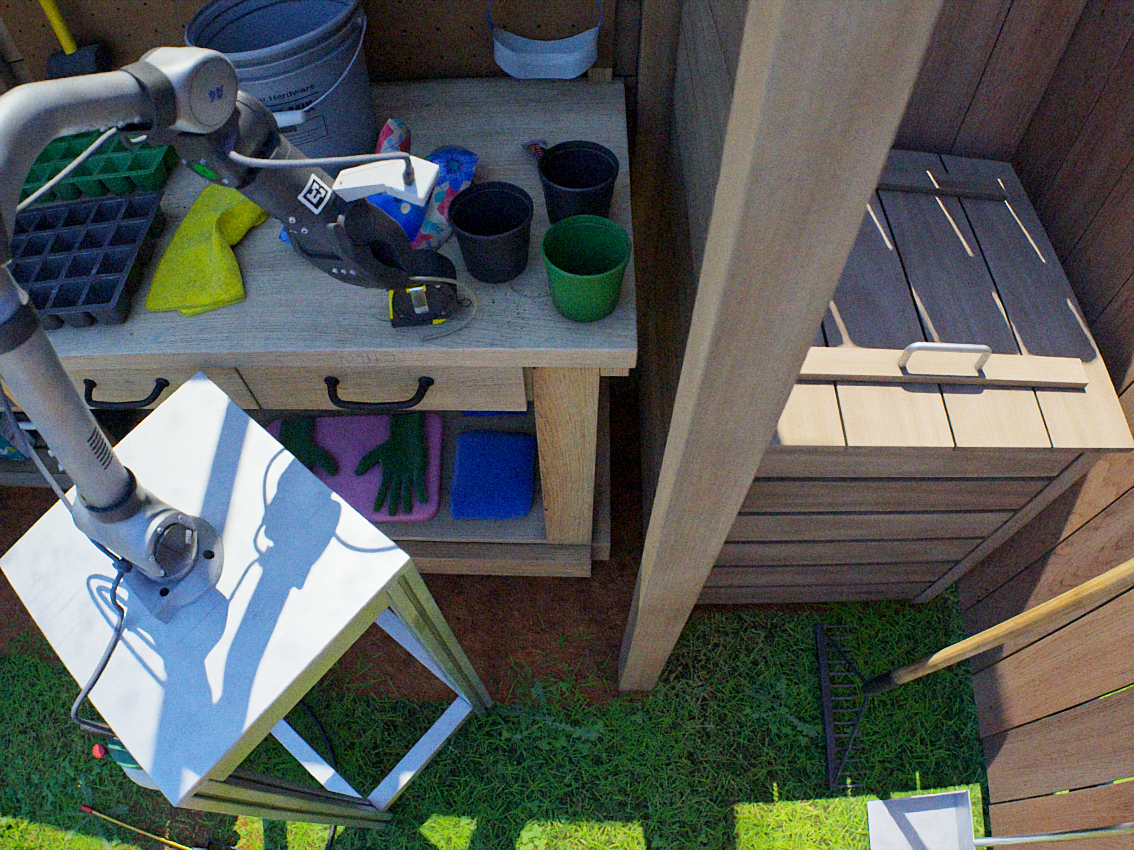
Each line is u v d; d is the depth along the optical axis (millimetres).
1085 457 972
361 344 851
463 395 986
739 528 1206
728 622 1565
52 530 750
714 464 625
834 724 1435
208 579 712
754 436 583
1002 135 1246
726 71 672
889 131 328
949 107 1207
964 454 979
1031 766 1173
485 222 907
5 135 369
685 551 798
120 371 943
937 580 1442
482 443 1524
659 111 1125
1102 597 813
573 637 1553
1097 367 977
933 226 1121
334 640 698
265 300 890
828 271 417
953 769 1378
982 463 1002
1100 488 1052
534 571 1511
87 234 909
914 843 1300
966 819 1276
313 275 909
